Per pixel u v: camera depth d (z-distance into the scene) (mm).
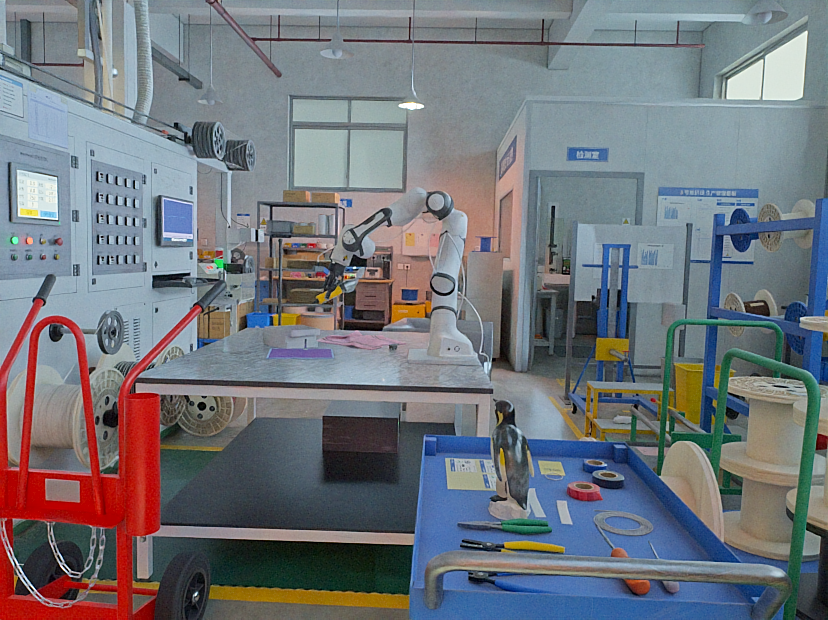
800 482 1544
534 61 9994
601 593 888
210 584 2352
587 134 6598
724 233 3679
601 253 5413
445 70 10061
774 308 3533
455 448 1493
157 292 3970
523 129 6793
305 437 3431
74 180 3039
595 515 1156
